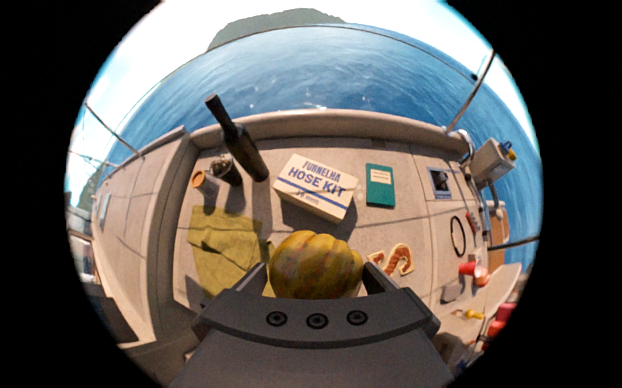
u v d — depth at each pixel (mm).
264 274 109
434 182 440
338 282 88
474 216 303
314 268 92
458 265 281
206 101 193
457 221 346
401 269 324
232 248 401
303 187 365
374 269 91
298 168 387
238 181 476
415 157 472
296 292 86
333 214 331
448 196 390
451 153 465
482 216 304
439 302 248
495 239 1236
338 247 104
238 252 396
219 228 436
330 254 99
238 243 406
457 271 274
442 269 297
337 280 88
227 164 392
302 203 372
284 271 98
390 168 447
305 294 84
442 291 259
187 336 313
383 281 71
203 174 422
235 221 440
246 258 387
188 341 298
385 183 428
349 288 90
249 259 386
